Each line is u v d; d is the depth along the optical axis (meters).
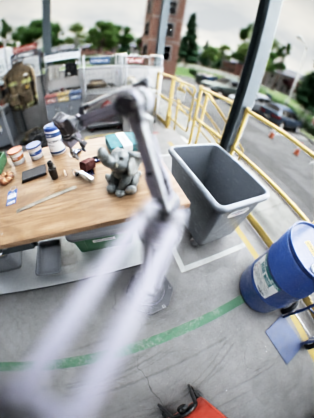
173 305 1.269
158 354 1.003
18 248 0.656
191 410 0.469
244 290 1.312
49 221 0.659
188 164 1.706
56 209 0.706
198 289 1.378
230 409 0.705
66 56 2.297
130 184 0.799
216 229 1.343
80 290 0.134
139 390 0.806
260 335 1.117
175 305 1.270
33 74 1.926
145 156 0.437
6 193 0.726
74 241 1.027
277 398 0.711
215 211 1.075
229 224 1.385
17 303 1.040
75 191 0.794
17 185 0.775
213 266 1.539
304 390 0.705
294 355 0.954
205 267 1.525
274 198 4.245
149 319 1.175
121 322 0.120
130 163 0.710
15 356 0.751
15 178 0.810
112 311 1.178
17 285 0.949
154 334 1.102
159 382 0.861
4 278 0.951
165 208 0.459
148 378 0.875
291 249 0.876
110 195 0.803
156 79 3.408
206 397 0.788
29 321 0.977
